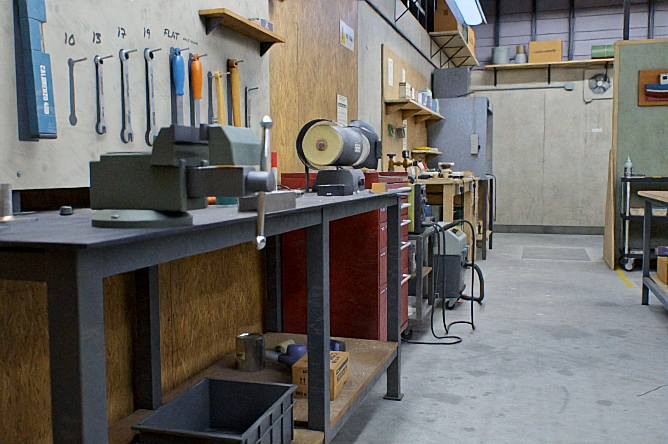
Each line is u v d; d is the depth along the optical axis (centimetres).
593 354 333.6
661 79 613.1
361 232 284.6
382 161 497.3
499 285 532.4
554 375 300.3
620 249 627.5
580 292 500.1
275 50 296.9
